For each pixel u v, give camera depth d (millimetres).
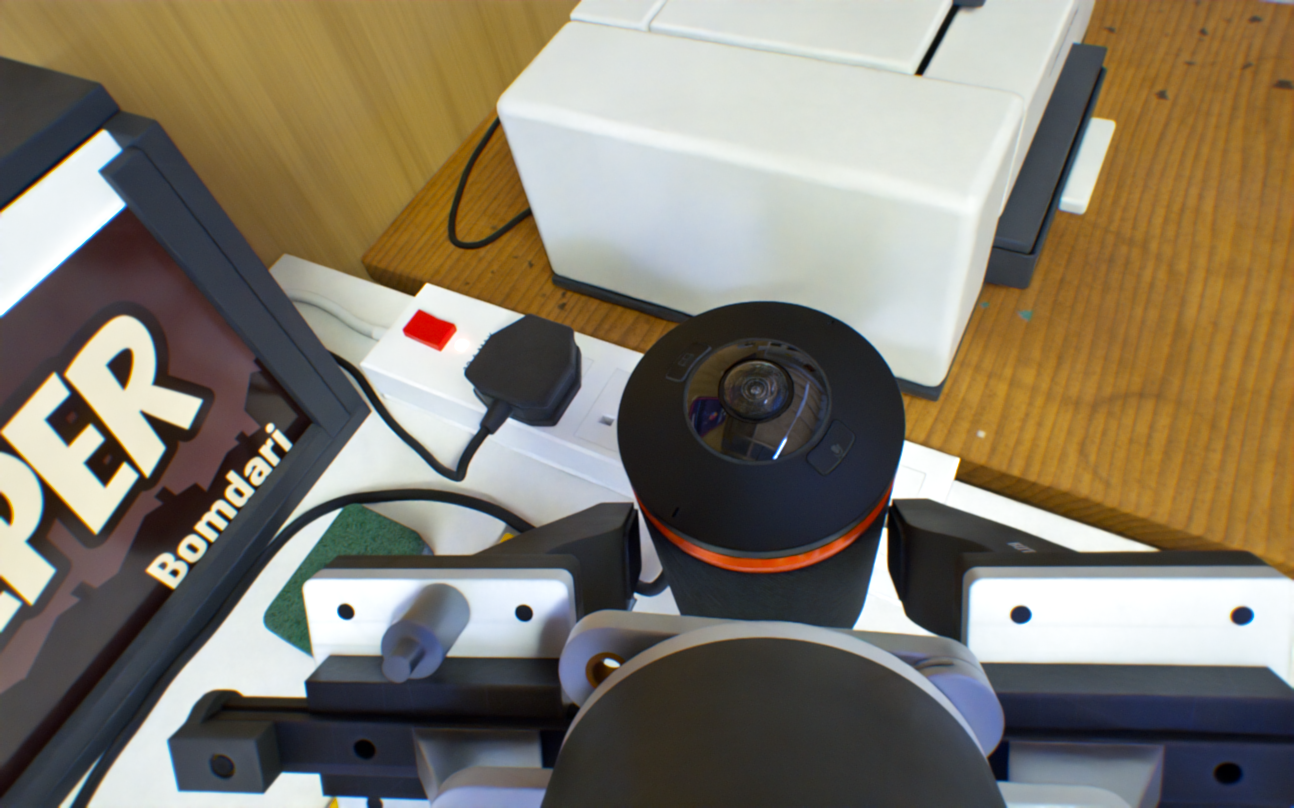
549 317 561
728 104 419
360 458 456
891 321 437
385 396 472
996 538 162
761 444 166
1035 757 110
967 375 485
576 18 490
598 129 430
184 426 379
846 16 446
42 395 321
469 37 661
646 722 86
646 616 111
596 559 178
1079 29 554
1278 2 626
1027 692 114
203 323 372
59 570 348
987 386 479
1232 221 518
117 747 378
